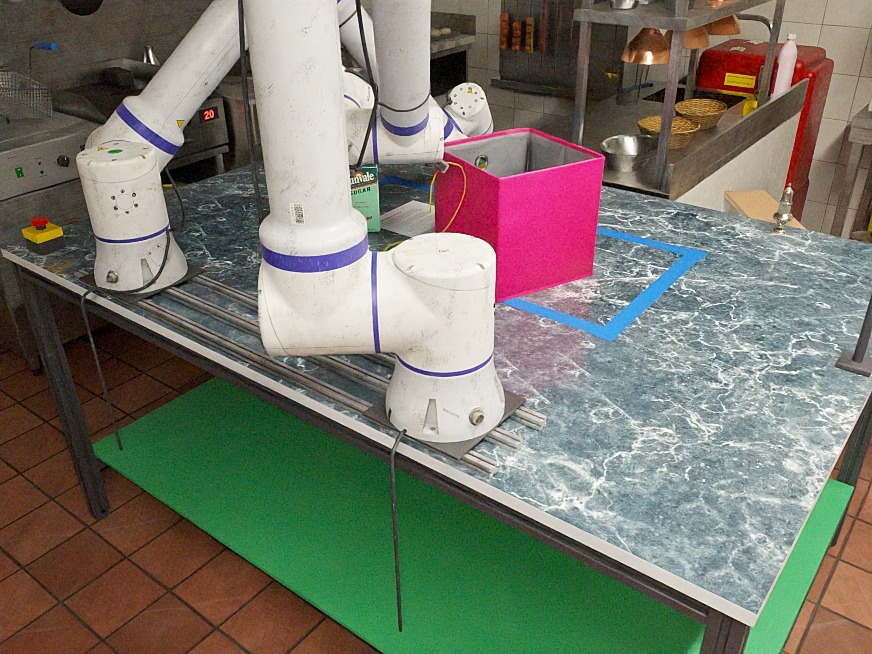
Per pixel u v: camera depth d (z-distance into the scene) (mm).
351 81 1457
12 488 2553
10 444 2754
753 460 1225
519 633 1755
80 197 3019
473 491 1229
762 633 1747
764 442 1264
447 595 1851
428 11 1125
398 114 1304
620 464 1221
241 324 1591
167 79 1748
